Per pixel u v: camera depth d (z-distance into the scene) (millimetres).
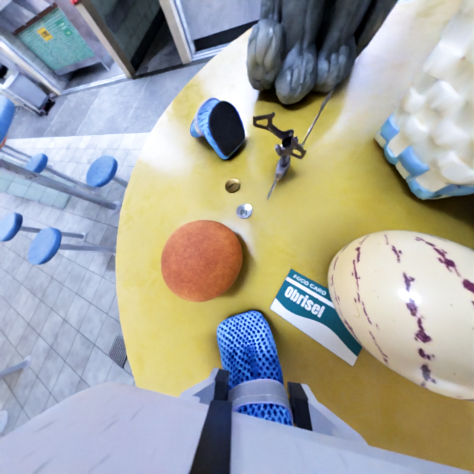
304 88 145
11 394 1129
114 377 917
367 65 153
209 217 160
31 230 1063
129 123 1700
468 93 68
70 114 2317
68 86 2719
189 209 171
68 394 981
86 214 1470
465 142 73
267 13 136
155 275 160
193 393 65
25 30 2064
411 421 83
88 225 1412
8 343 1297
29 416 1026
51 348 1134
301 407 66
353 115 142
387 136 112
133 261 175
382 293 58
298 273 119
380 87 142
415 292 51
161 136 225
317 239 122
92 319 1091
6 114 598
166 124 230
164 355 134
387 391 89
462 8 65
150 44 2122
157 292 154
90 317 1102
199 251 92
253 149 167
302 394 70
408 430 82
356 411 90
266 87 169
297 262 122
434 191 94
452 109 74
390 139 111
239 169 165
